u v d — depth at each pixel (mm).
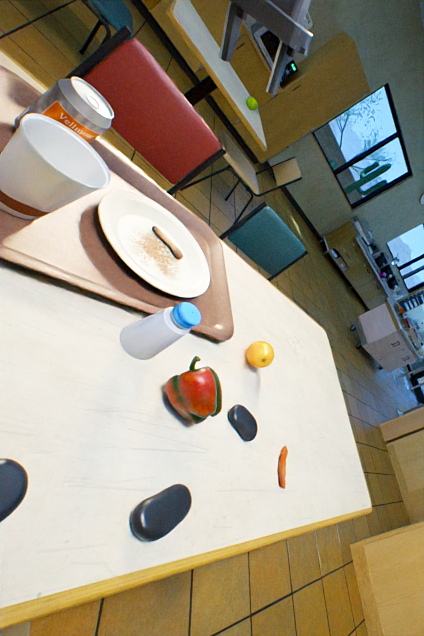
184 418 472
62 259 404
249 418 587
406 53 4196
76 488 313
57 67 1601
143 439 399
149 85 833
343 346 4420
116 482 348
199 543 405
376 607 1912
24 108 454
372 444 3623
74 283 385
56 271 371
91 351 388
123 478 357
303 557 1652
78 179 402
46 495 290
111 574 308
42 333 347
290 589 1468
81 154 392
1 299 326
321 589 1670
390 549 2032
